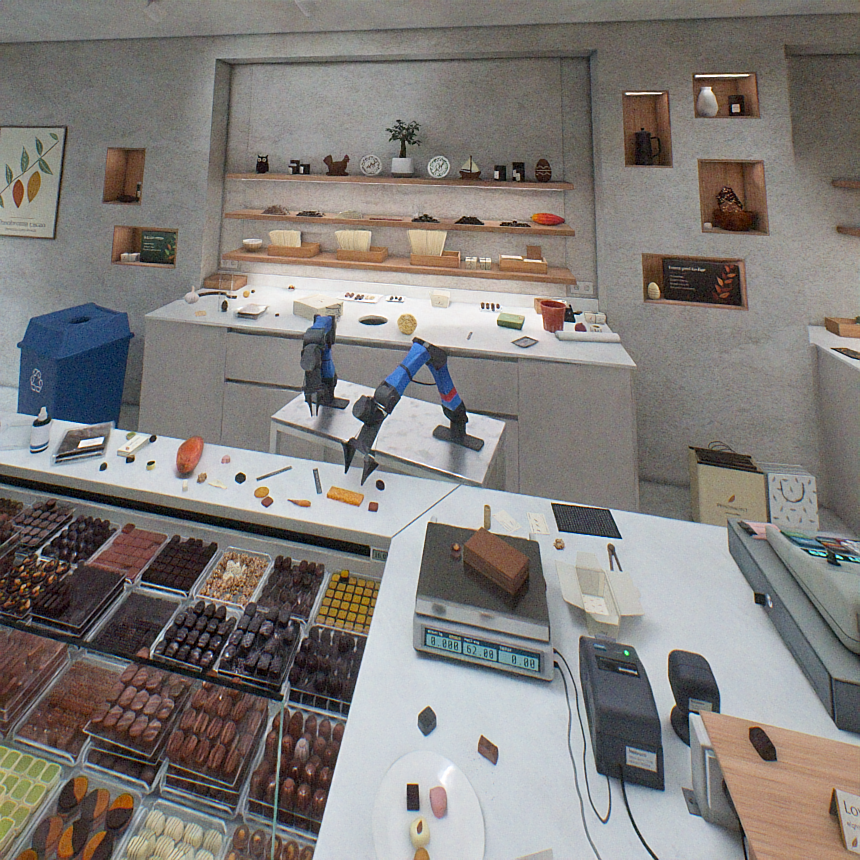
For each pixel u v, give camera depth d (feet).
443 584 3.672
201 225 12.498
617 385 8.301
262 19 11.466
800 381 9.387
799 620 3.507
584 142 11.592
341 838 2.574
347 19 11.311
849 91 10.849
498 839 2.579
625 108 11.408
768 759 2.595
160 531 5.131
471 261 10.949
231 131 13.602
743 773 2.540
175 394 9.964
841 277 10.432
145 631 4.036
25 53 14.421
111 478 5.358
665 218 10.255
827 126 10.852
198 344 10.000
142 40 13.614
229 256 11.948
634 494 8.042
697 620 3.823
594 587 4.034
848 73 10.898
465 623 3.505
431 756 2.889
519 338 9.291
